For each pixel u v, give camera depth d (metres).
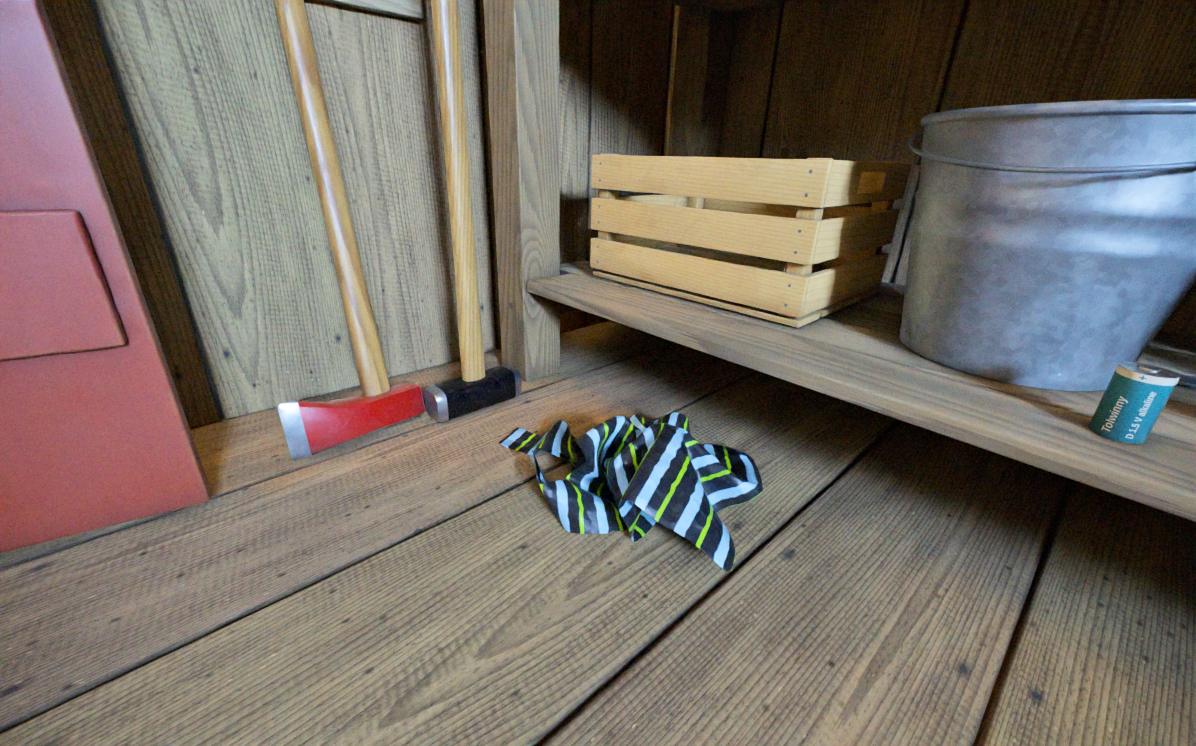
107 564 0.519
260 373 0.808
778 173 0.616
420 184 0.886
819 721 0.391
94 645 0.435
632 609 0.484
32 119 0.419
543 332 0.946
